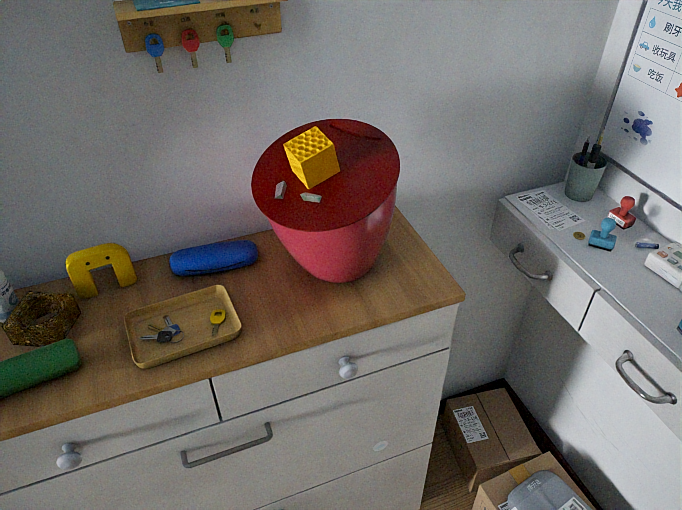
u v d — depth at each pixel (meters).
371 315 0.921
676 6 0.968
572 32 1.095
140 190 0.960
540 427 1.739
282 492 1.165
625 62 1.093
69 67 0.799
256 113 0.951
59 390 0.809
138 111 0.875
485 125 1.160
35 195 0.896
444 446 1.772
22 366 0.785
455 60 1.034
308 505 1.246
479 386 1.858
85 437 0.834
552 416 1.667
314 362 0.929
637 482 1.381
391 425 1.161
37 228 0.933
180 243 1.059
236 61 0.883
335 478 1.222
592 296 1.023
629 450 1.380
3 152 0.837
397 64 0.994
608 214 1.163
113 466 0.901
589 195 1.207
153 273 1.003
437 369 1.090
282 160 0.892
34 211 0.912
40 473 0.846
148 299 0.952
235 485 1.078
